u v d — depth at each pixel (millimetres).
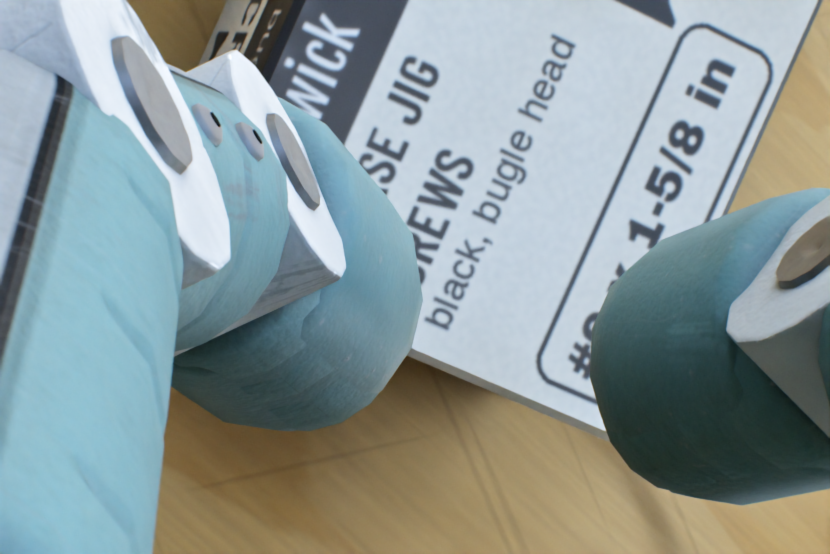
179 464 428
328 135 149
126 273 88
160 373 87
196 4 418
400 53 363
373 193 152
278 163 132
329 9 359
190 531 430
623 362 157
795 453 147
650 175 377
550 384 377
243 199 122
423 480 441
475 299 371
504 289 373
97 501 72
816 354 137
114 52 105
